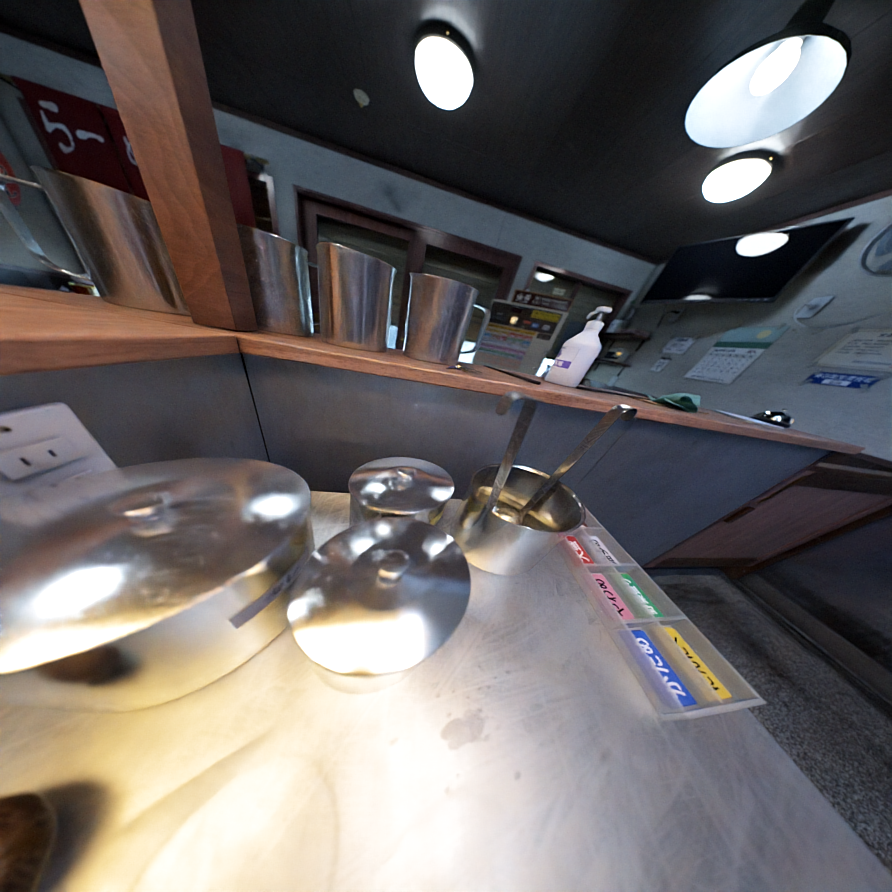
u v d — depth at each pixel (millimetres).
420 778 142
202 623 119
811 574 1062
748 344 1416
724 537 951
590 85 907
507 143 1235
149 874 106
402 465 295
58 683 96
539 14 748
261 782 131
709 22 692
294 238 1762
